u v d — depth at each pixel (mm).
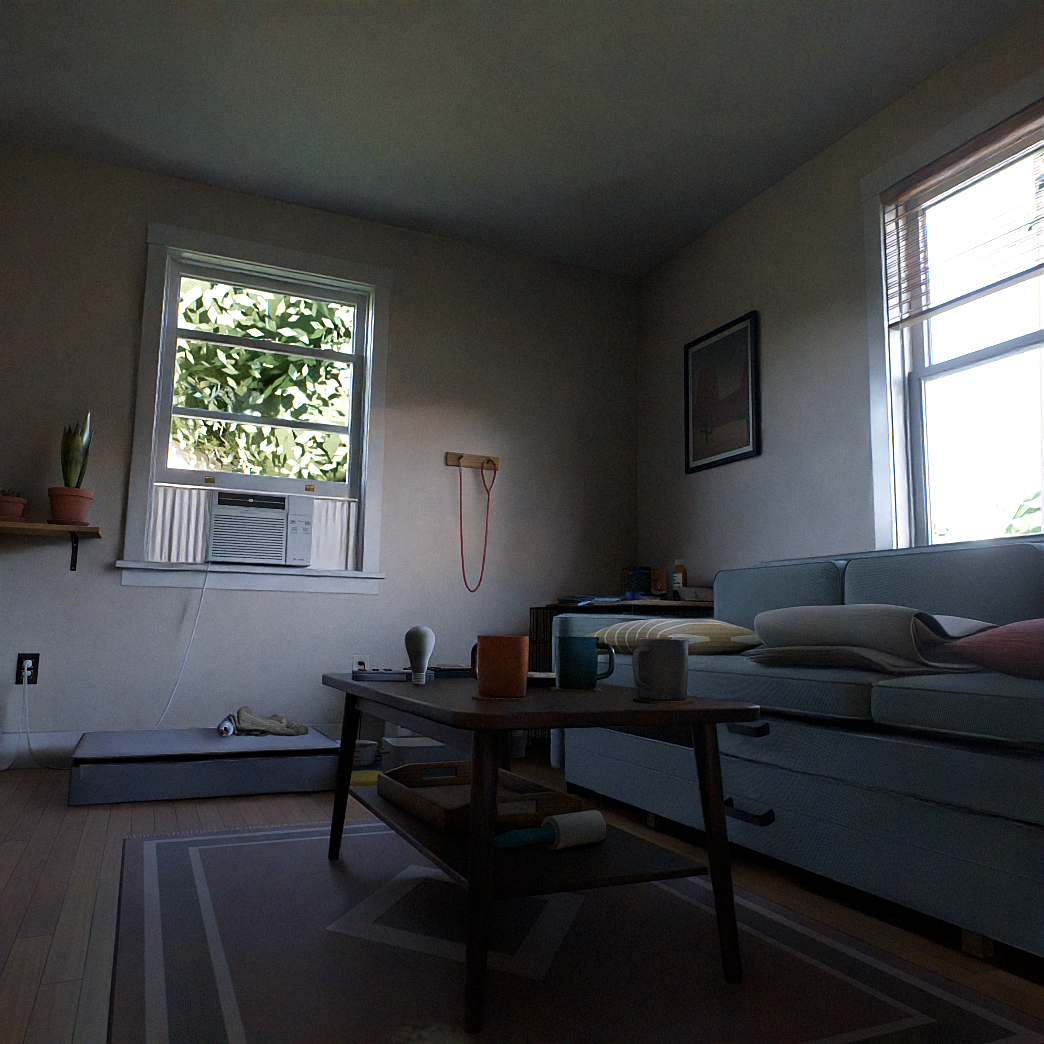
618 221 3832
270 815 2384
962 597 2081
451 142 3235
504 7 2529
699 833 2266
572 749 2674
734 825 1937
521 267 4172
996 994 1274
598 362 4296
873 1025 1151
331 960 1340
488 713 1127
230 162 3405
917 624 1724
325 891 1689
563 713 1169
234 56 2770
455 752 2686
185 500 3489
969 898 1388
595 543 4169
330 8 2547
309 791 2734
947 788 1440
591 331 4299
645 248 4096
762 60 2741
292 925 1494
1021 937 1304
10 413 3183
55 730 3127
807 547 3168
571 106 3000
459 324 3997
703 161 3333
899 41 2641
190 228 3534
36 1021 1130
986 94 2602
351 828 2222
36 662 3122
